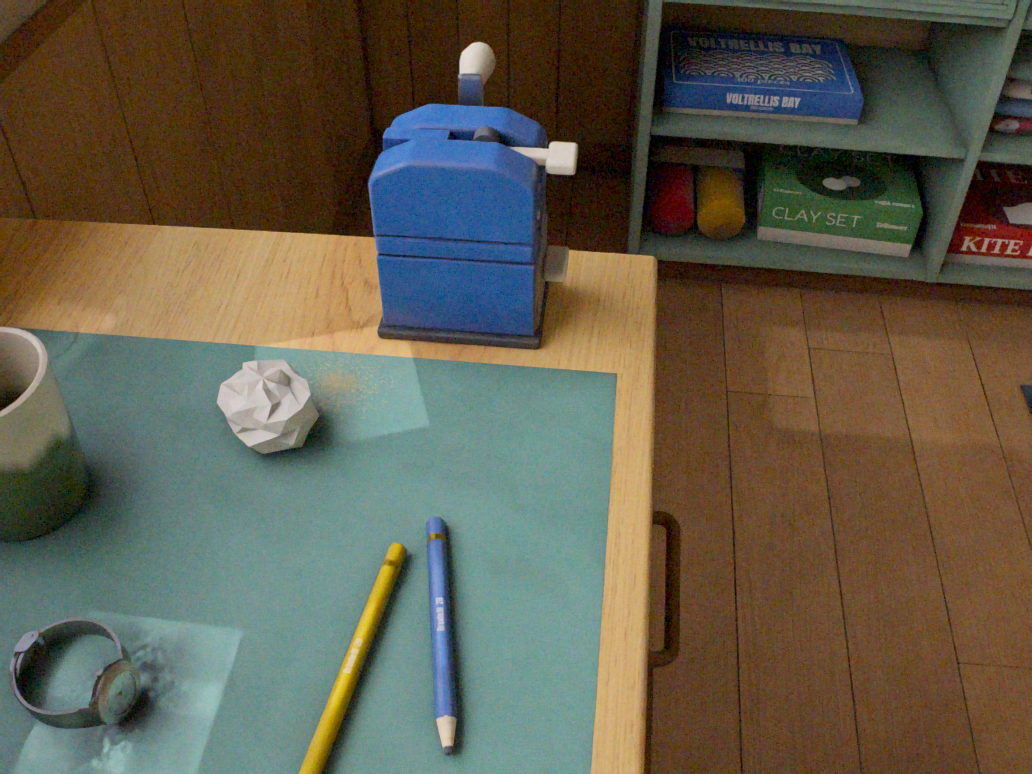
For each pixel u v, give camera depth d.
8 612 0.533
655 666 0.624
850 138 1.666
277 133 1.596
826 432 1.648
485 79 0.657
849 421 1.665
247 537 0.571
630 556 0.561
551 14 1.980
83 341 0.693
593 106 2.113
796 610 1.402
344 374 0.667
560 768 0.471
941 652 1.347
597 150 2.182
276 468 0.608
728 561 1.464
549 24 1.995
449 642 0.514
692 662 1.345
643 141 1.705
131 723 0.487
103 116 1.037
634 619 0.531
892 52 1.905
